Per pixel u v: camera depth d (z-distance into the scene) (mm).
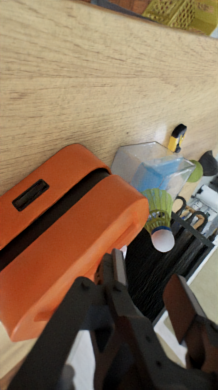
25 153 242
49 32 193
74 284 115
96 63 242
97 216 226
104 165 272
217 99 569
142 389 87
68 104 245
